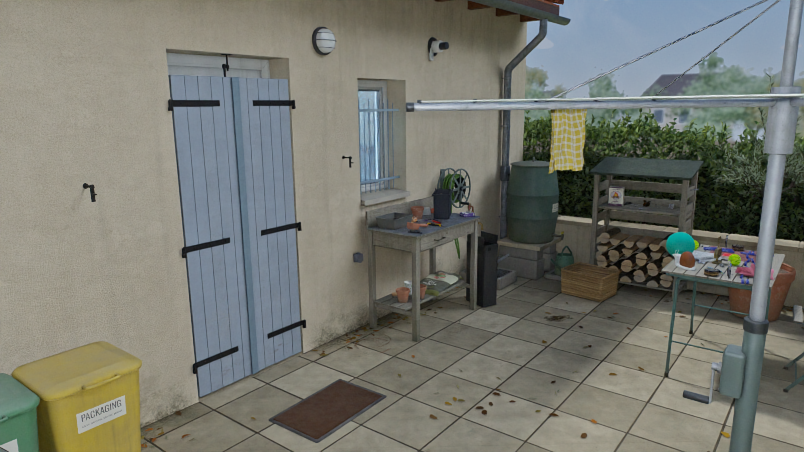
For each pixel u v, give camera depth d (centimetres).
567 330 452.8
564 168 231.2
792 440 302.0
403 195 481.5
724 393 181.1
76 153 276.0
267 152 368.0
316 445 302.5
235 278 359.9
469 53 545.3
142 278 310.4
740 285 339.8
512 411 333.7
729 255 383.2
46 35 259.8
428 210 491.9
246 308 369.6
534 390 358.0
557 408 336.7
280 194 380.8
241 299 365.6
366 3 424.2
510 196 588.8
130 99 293.6
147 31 296.4
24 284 264.9
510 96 600.1
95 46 277.1
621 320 472.1
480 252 498.3
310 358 407.5
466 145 561.0
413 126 488.5
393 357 407.4
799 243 499.8
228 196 348.4
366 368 390.7
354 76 423.4
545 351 414.3
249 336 373.7
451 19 514.5
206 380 351.7
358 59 424.6
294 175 388.5
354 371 386.5
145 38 296.0
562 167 230.2
